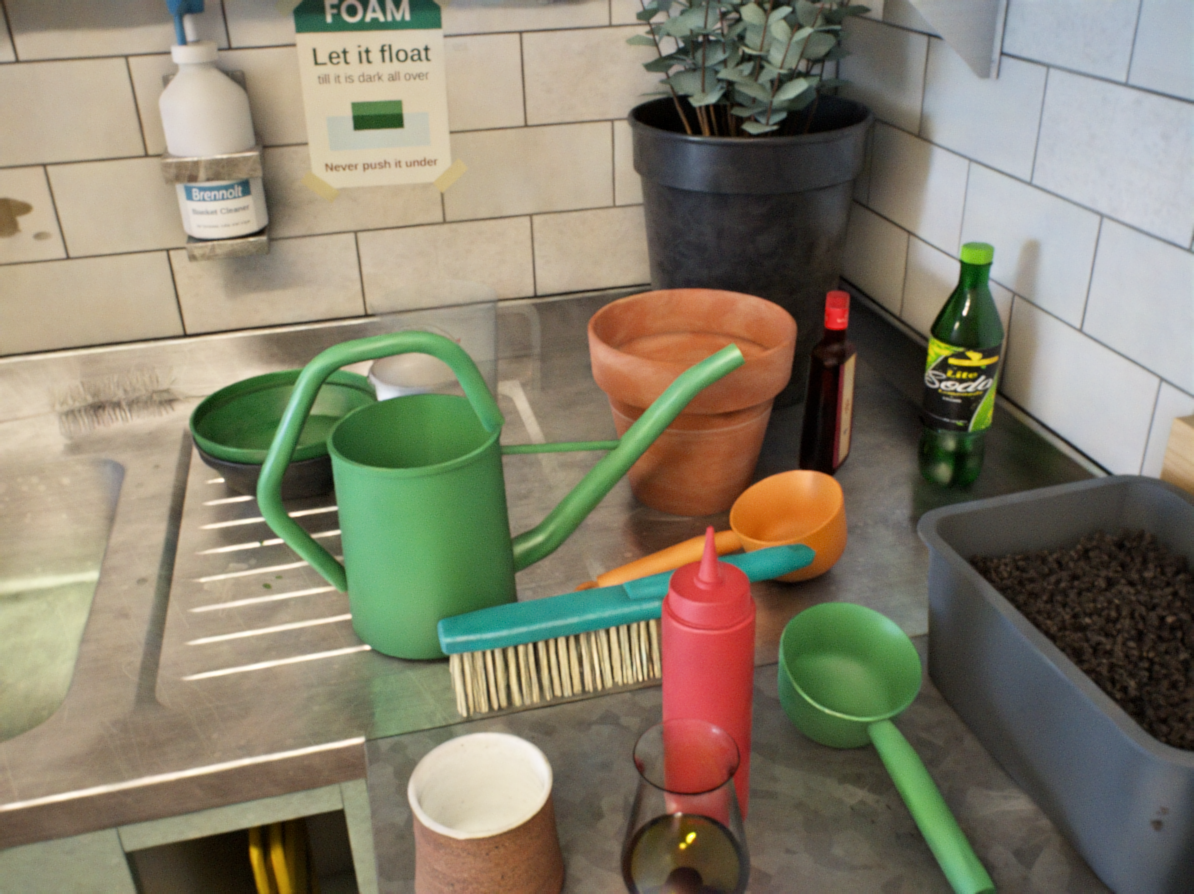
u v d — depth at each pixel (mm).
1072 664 628
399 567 815
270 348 1276
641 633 814
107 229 1187
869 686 785
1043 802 688
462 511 809
